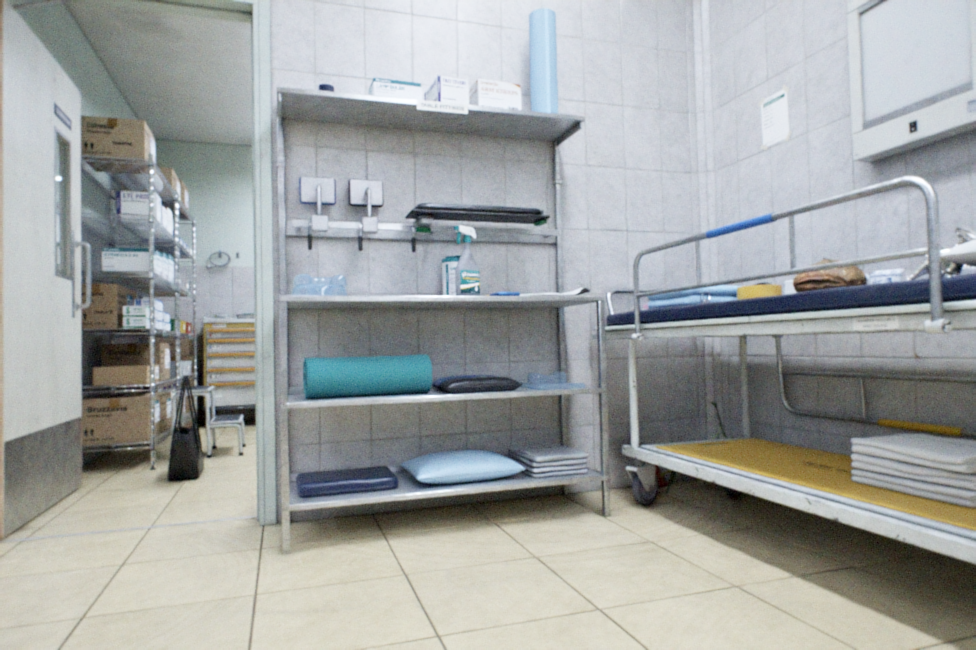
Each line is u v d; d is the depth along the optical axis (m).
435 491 2.228
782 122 2.636
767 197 2.725
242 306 6.085
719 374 3.020
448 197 2.696
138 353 4.048
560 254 2.813
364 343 2.566
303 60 2.532
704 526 2.270
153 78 4.603
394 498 2.182
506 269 2.766
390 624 1.527
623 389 2.918
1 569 1.986
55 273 2.861
